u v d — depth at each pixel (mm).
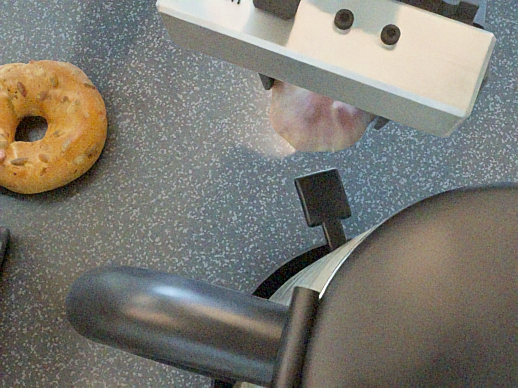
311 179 364
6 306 382
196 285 184
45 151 386
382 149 414
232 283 388
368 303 166
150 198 402
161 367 374
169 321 177
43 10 439
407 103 178
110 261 391
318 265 235
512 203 175
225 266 391
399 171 410
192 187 405
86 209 400
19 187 385
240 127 417
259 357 177
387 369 160
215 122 418
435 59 175
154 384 371
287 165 410
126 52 431
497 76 430
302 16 178
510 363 159
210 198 403
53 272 388
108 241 394
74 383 370
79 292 194
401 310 164
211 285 186
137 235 396
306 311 167
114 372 373
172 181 406
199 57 431
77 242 394
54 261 390
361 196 405
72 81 394
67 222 397
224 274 390
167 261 391
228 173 408
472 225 172
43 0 441
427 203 177
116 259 391
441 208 175
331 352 163
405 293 166
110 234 396
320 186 363
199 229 397
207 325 177
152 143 413
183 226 398
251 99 423
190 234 396
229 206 402
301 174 408
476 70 174
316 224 358
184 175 407
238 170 409
